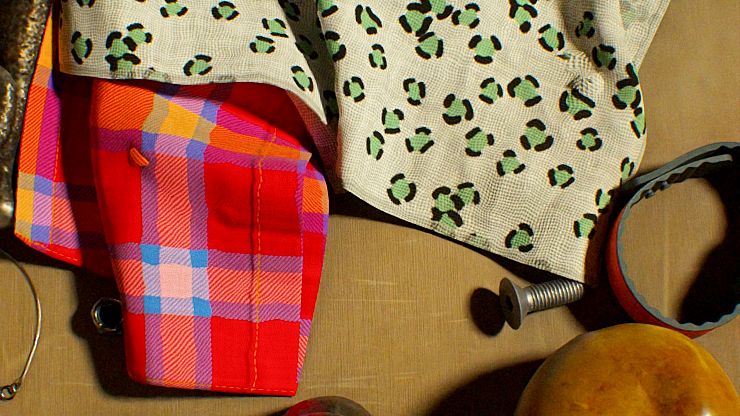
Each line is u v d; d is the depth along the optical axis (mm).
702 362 407
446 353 467
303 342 463
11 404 461
